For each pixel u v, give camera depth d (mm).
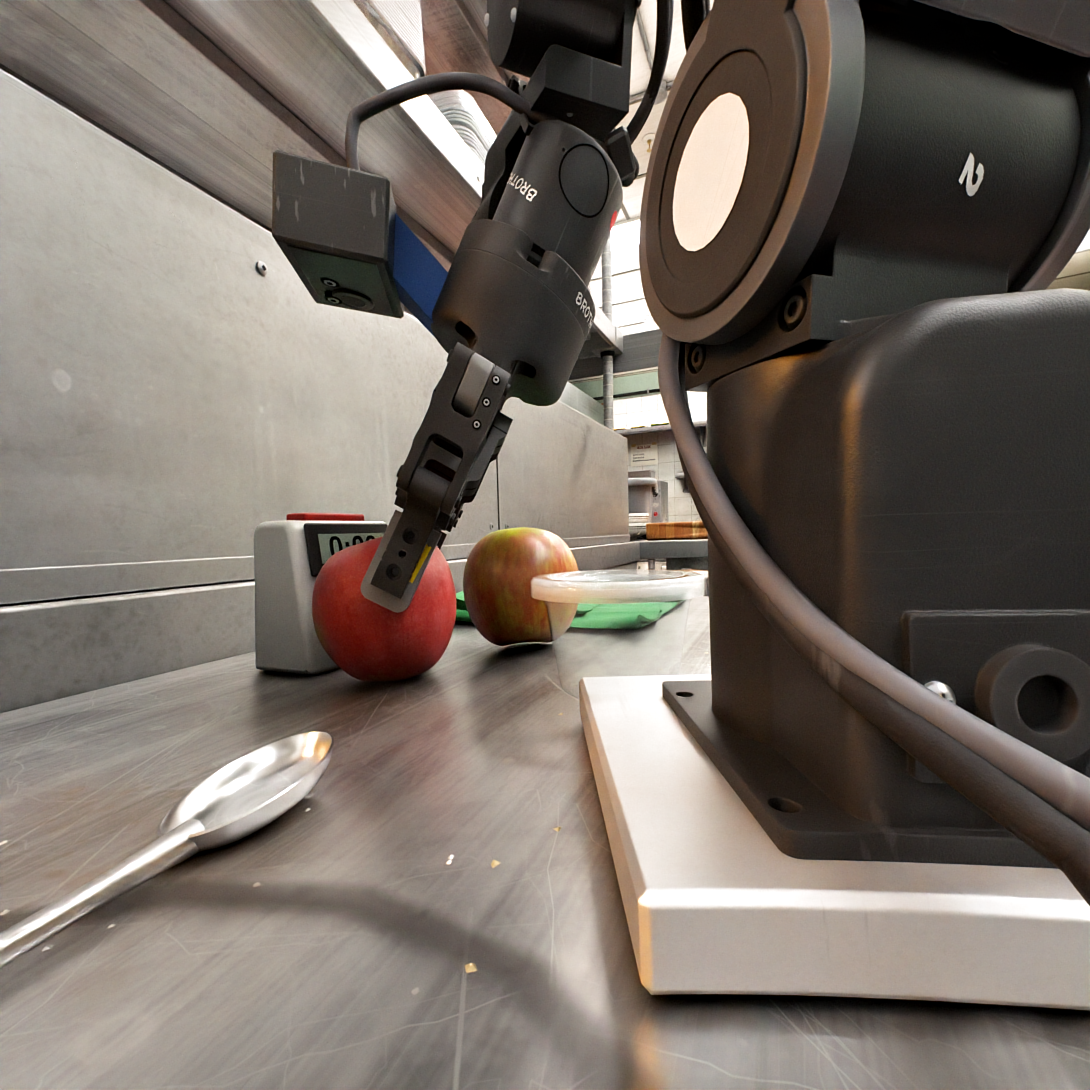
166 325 372
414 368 598
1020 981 92
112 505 343
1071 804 84
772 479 132
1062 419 102
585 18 281
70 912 117
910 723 93
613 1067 82
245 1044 91
